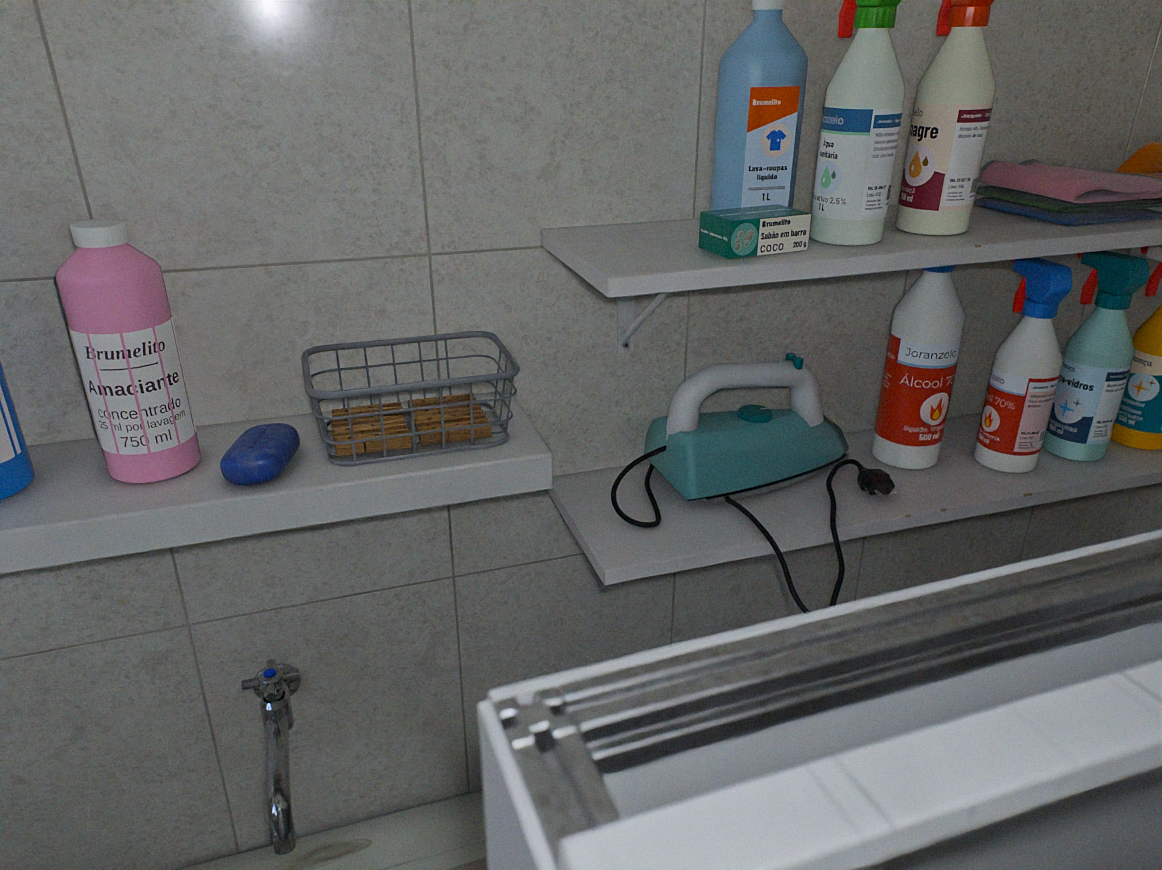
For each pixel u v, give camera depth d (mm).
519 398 1017
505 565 1106
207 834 1127
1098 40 1069
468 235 922
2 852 1045
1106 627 479
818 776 327
